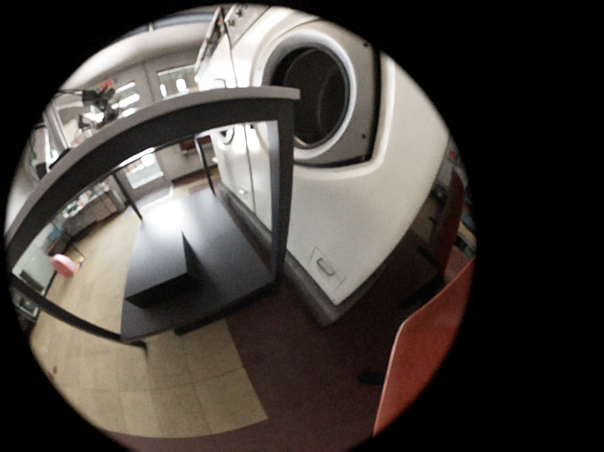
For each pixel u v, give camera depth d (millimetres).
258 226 991
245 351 596
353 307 623
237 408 385
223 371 532
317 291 583
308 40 109
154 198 2489
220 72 483
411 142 98
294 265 712
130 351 603
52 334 549
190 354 606
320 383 404
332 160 293
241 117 179
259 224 1005
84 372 403
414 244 746
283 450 184
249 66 311
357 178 251
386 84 73
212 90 130
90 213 2358
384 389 108
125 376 473
